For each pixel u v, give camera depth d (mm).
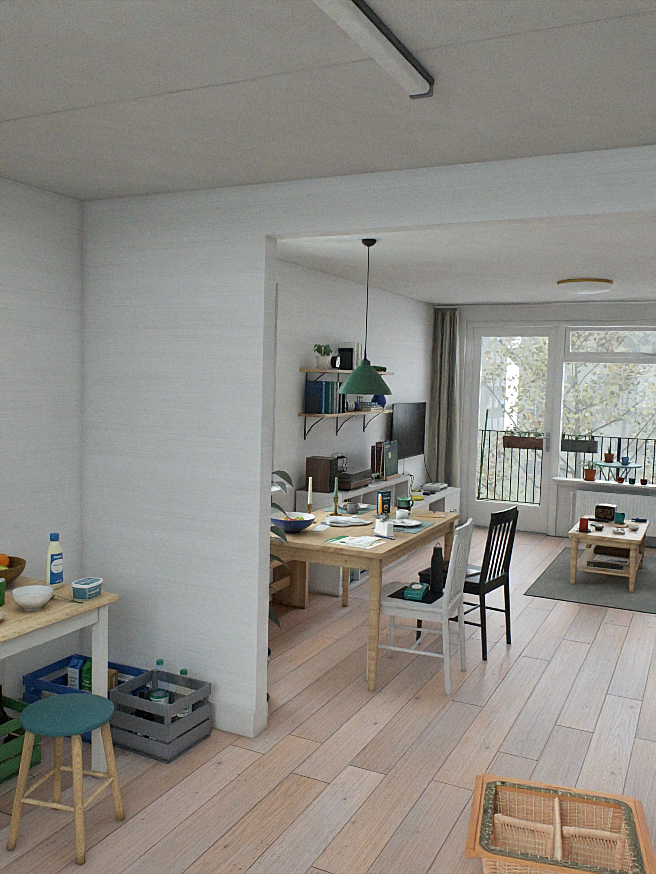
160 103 2402
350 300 6704
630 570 6174
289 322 5764
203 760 3337
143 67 2121
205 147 2858
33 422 3631
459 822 2922
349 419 6832
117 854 2673
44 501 3721
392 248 4978
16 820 2676
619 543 6210
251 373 3457
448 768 3325
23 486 3600
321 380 6295
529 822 2589
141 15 1811
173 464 3676
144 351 3714
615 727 3765
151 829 2825
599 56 1970
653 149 2687
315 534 4446
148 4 1756
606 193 2763
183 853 2689
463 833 2852
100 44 1979
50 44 1987
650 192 2699
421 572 4833
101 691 3138
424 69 2075
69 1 1752
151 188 3521
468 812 2991
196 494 3628
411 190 3081
